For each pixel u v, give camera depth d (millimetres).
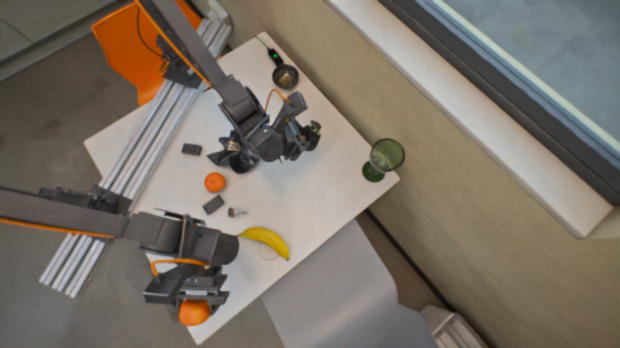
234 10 1283
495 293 870
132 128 921
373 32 622
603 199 496
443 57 598
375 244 1499
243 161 844
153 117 918
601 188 491
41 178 1648
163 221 465
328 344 947
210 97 953
